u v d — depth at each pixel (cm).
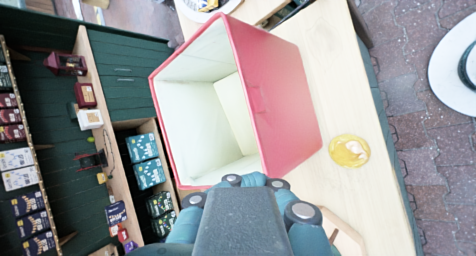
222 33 33.5
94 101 157.3
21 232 130.7
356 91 42.0
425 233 104.5
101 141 171.1
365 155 41.8
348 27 40.9
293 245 9.5
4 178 131.0
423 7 90.3
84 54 157.9
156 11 234.0
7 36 149.1
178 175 45.5
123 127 192.4
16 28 144.4
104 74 159.3
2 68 140.3
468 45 80.7
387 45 101.0
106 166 170.5
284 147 32.6
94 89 156.9
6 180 131.5
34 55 168.5
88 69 158.0
